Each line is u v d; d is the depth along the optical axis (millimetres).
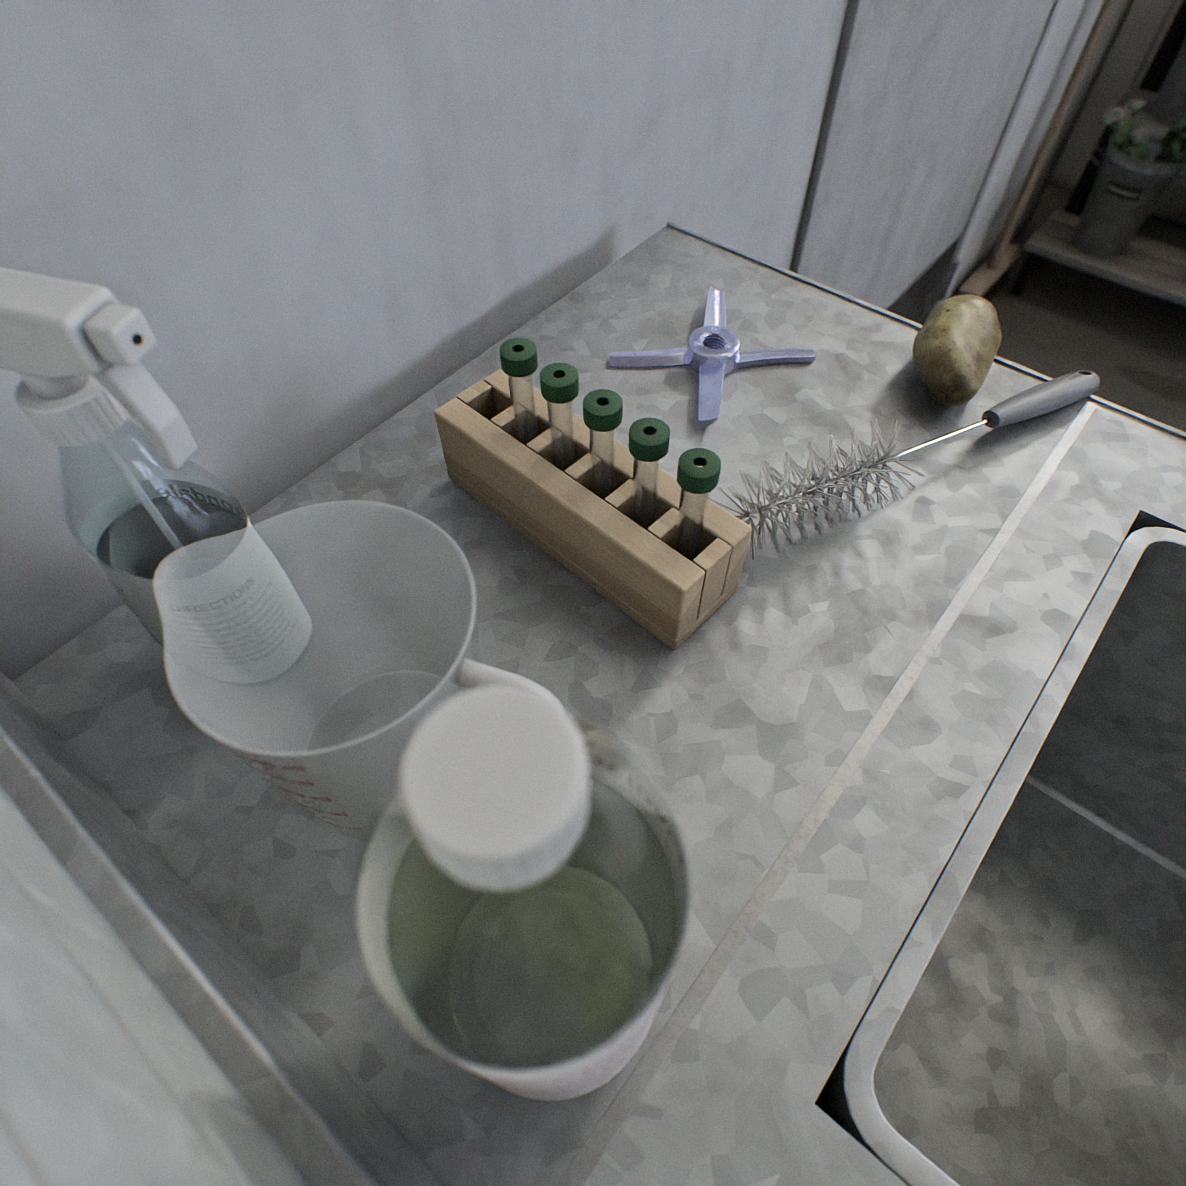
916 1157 303
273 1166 208
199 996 249
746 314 630
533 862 139
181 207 420
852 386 576
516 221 627
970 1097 563
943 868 374
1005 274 2151
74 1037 173
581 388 577
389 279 557
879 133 1088
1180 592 505
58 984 189
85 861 275
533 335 616
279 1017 296
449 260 593
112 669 438
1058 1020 592
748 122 823
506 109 560
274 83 424
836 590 465
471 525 499
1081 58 1664
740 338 611
